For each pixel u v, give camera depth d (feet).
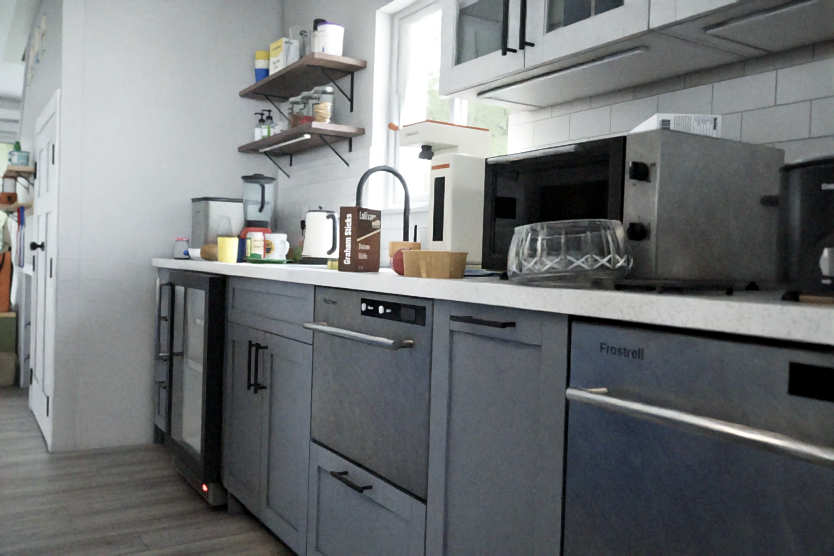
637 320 3.378
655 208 4.115
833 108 4.716
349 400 6.051
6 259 17.807
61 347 11.231
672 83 5.777
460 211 6.711
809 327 2.700
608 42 4.943
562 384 3.929
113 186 11.533
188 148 12.112
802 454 2.612
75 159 11.238
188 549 7.764
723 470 3.102
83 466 10.593
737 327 2.946
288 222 12.455
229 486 8.644
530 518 4.170
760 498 2.959
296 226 12.157
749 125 5.210
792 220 3.179
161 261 11.285
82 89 11.255
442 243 6.726
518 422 4.271
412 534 5.188
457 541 4.770
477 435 4.605
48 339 12.042
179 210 12.072
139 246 11.767
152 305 11.904
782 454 2.688
